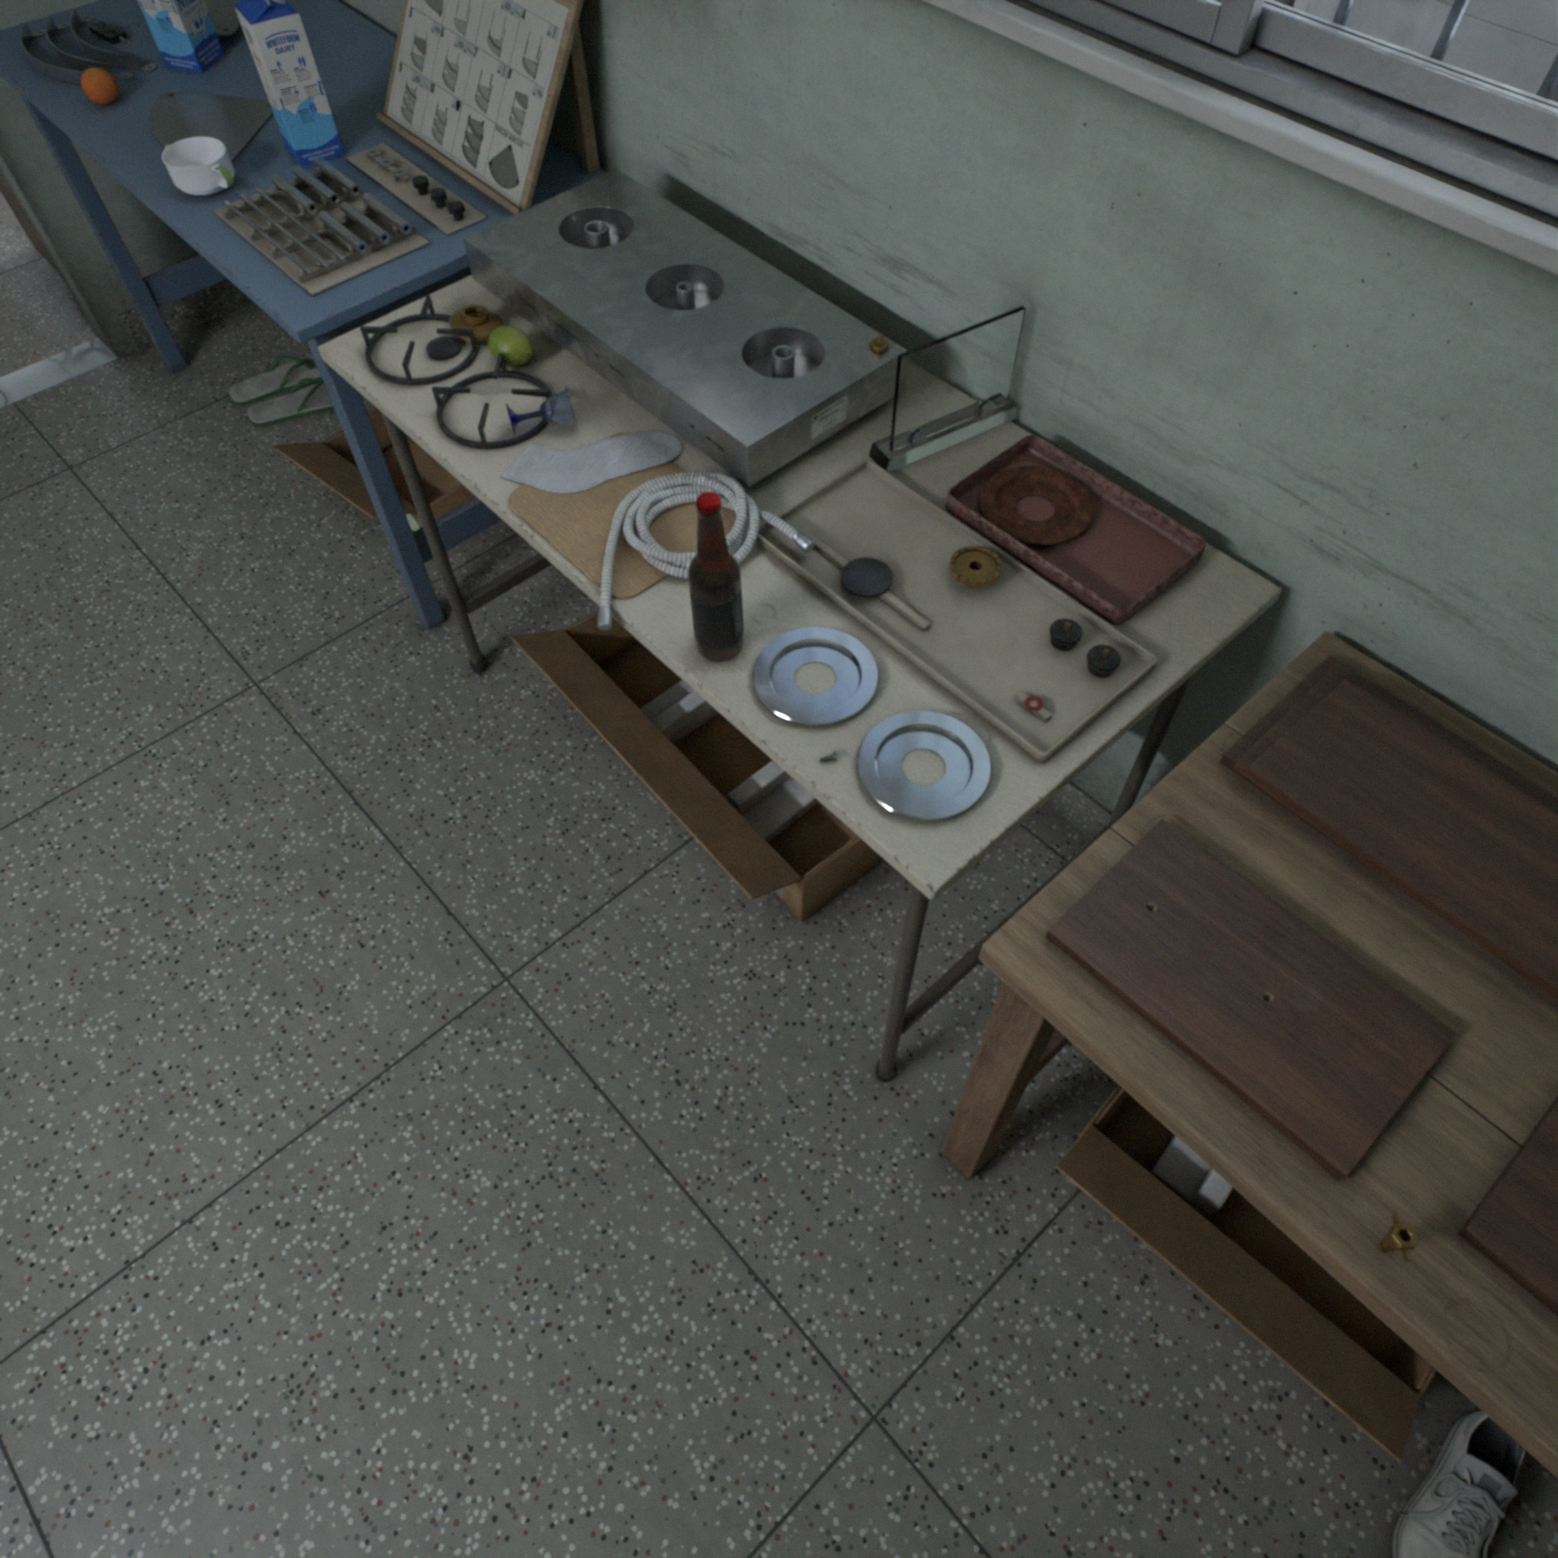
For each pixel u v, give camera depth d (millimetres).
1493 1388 966
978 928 2031
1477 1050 1131
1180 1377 1629
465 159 2030
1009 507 1539
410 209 1996
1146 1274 1705
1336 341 1246
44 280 3179
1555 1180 1046
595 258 1730
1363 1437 1588
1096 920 1196
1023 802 1276
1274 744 1285
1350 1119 1077
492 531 2614
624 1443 1587
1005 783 1291
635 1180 1787
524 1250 1730
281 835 2153
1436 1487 1525
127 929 2044
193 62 2258
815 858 2109
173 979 1988
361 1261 1724
